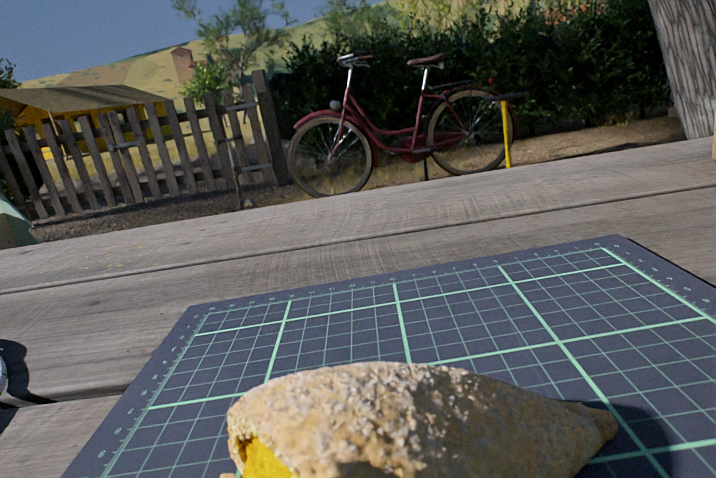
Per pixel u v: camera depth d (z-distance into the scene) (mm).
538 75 4986
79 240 452
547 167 411
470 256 248
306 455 77
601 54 4919
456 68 5014
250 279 271
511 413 94
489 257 233
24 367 211
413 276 227
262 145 4659
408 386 90
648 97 4911
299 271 270
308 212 401
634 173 347
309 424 81
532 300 185
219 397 157
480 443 85
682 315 157
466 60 4955
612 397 126
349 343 177
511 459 88
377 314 196
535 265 215
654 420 116
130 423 152
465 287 206
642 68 4796
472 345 162
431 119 3532
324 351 175
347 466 75
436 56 3318
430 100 4918
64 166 4771
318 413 82
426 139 3646
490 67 4821
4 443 159
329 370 95
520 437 92
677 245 218
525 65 4794
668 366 134
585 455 103
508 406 96
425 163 3598
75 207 4915
